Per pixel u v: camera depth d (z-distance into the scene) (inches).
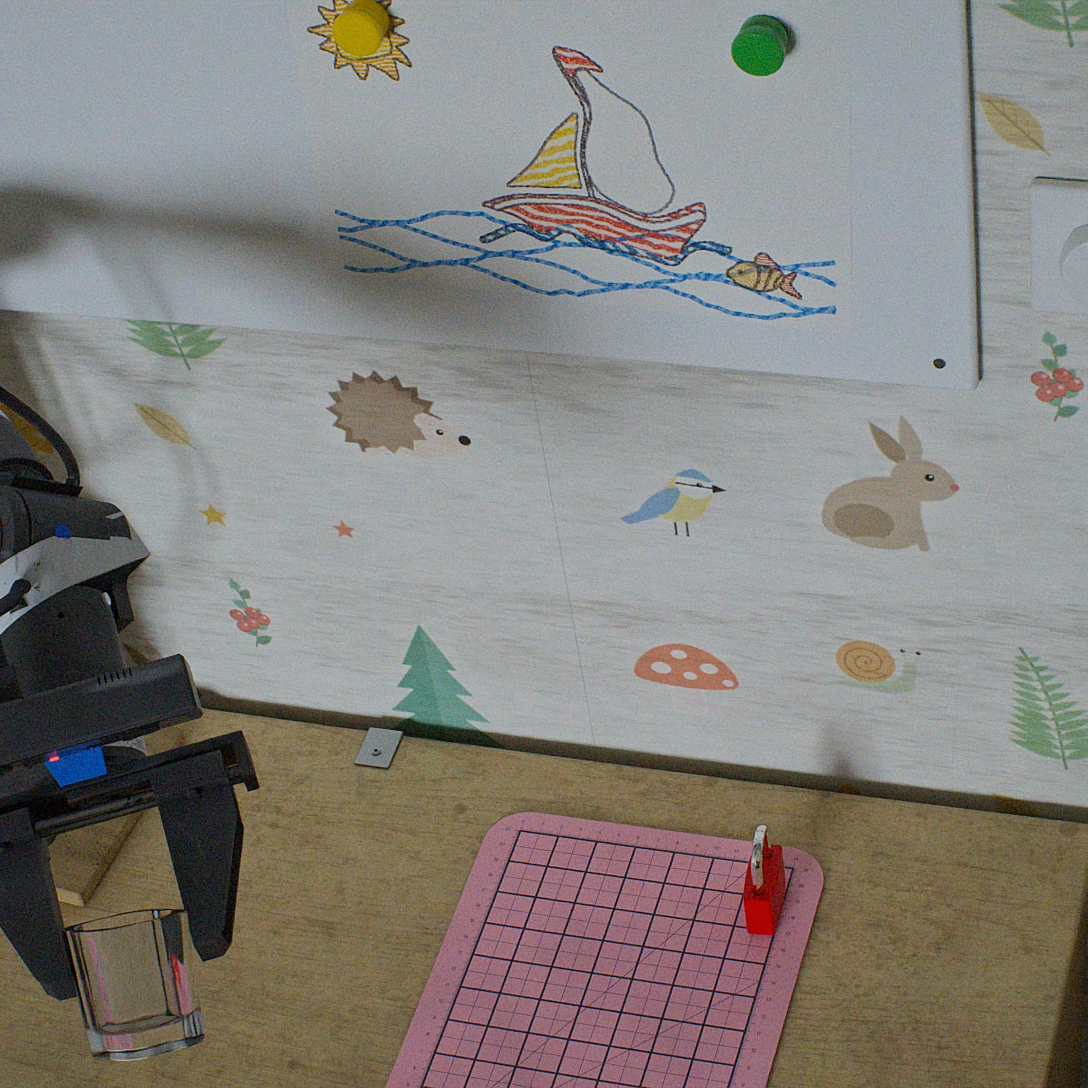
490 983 61.27
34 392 63.43
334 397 60.54
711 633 62.54
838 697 62.85
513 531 62.01
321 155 54.77
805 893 62.01
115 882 65.22
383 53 52.36
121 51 54.27
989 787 63.59
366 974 62.05
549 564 62.46
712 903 62.17
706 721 64.87
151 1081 60.46
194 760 45.90
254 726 68.64
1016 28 48.16
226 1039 61.12
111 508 49.27
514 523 61.80
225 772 45.88
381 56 52.43
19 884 45.27
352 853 64.94
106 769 46.14
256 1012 61.61
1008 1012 58.72
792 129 50.80
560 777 65.92
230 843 45.46
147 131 55.68
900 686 61.94
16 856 45.50
